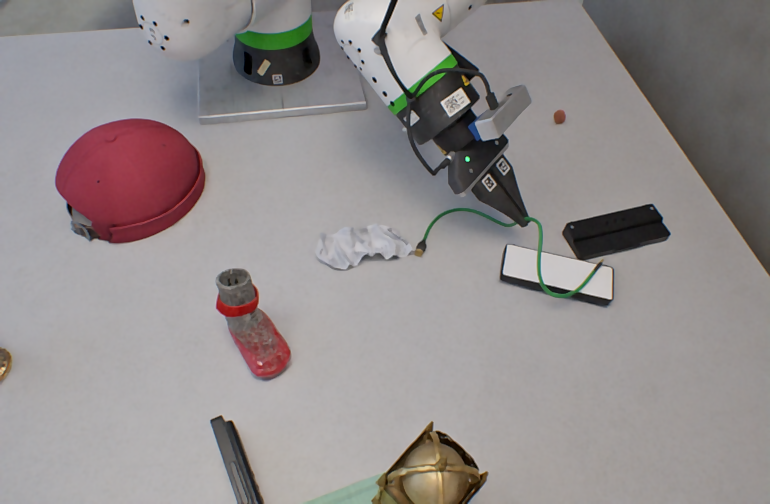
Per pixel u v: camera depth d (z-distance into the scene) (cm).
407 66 66.4
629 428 66.5
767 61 88.2
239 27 80.0
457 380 69.0
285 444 63.5
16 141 88.7
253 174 87.1
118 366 67.9
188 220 81.3
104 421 64.0
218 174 86.8
